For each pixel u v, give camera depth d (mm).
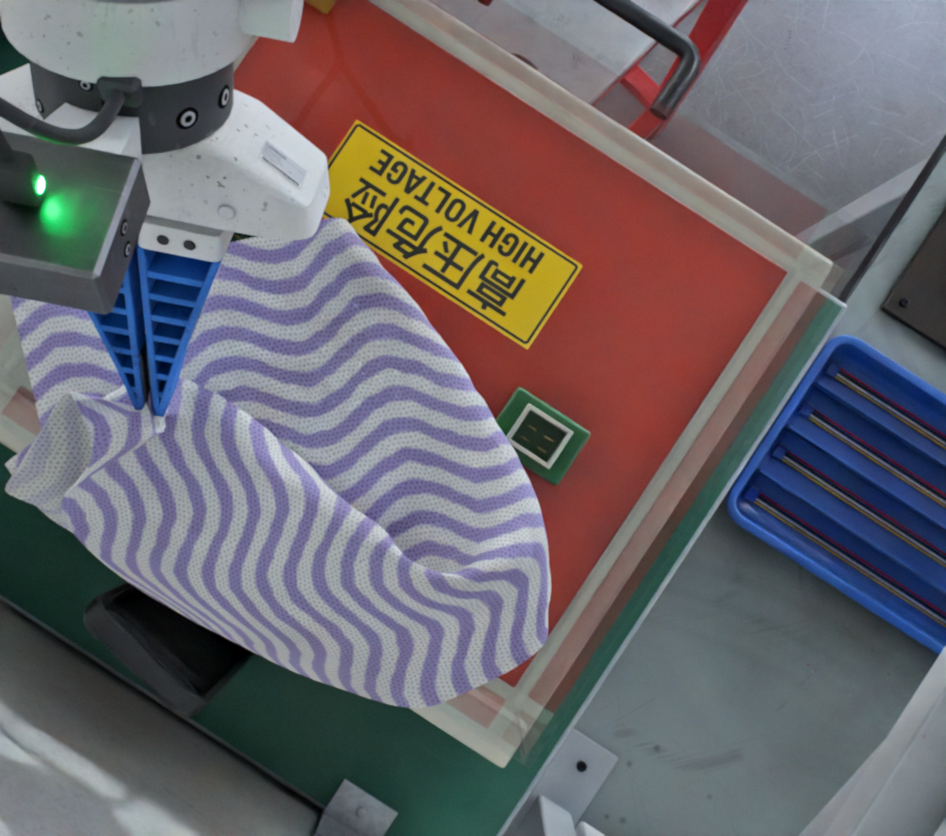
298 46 634
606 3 553
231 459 504
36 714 635
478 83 635
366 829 737
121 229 330
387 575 479
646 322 633
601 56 892
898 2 1727
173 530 510
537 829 828
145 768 654
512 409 613
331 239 508
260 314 517
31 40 338
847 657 897
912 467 900
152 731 708
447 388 509
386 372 512
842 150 1719
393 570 477
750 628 897
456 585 474
